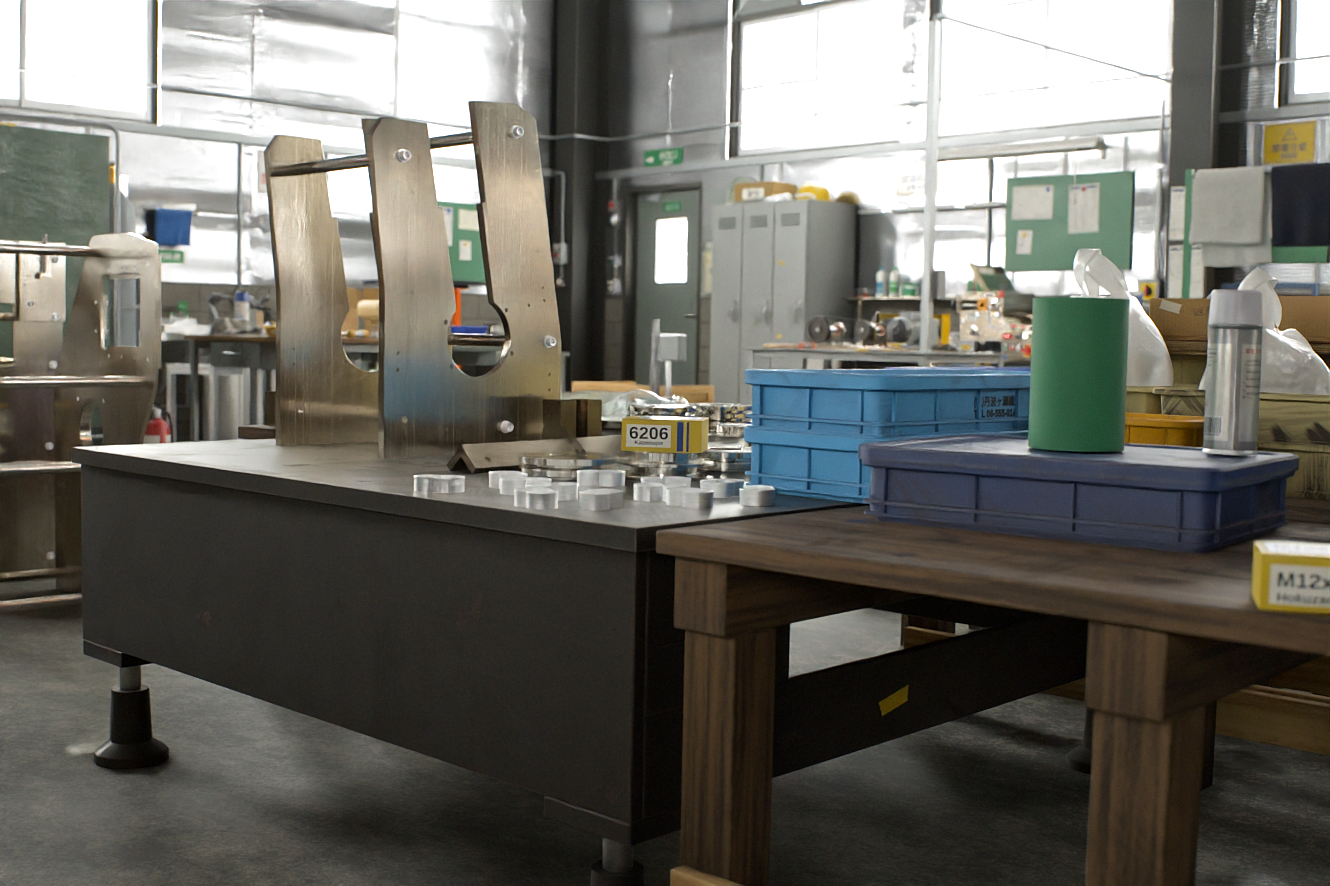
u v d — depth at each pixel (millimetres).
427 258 2830
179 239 10415
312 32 11132
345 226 11445
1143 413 2402
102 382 4230
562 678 1977
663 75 12319
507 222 2960
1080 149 9095
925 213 7389
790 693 2126
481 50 12214
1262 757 3117
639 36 12510
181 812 2633
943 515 1904
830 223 10693
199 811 2642
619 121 12726
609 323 12908
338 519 2316
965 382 2266
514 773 2052
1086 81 9456
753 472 2322
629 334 12804
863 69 10892
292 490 2380
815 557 1668
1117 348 1912
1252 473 1768
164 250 10444
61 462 4286
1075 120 9652
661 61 12330
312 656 2382
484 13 12209
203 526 2600
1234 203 6862
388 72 11616
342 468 2576
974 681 2491
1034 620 2630
